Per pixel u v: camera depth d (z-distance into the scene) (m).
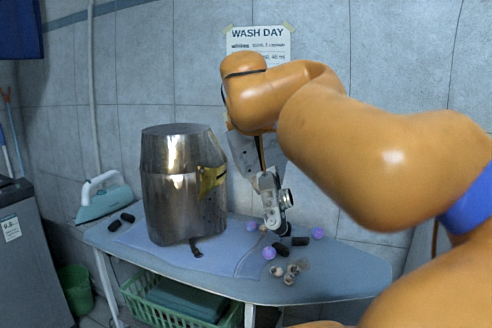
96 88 1.238
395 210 0.170
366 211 0.180
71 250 1.733
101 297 1.727
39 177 1.675
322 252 0.821
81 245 1.649
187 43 0.996
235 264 0.776
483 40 0.626
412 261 0.762
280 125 0.288
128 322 0.993
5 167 1.538
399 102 0.768
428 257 0.597
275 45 0.875
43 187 1.682
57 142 1.478
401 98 0.762
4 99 1.478
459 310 0.135
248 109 0.395
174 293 1.021
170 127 0.861
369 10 0.726
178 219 0.814
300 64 0.409
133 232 0.925
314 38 0.821
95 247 0.880
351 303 1.003
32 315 1.156
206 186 0.812
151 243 0.867
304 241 0.845
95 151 1.325
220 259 0.799
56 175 1.566
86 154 1.383
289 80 0.399
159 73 1.077
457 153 0.173
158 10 1.005
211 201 0.838
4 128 1.504
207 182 0.809
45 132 1.514
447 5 0.636
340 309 1.030
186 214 0.814
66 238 1.717
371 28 0.741
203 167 0.790
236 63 0.449
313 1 0.786
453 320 0.132
